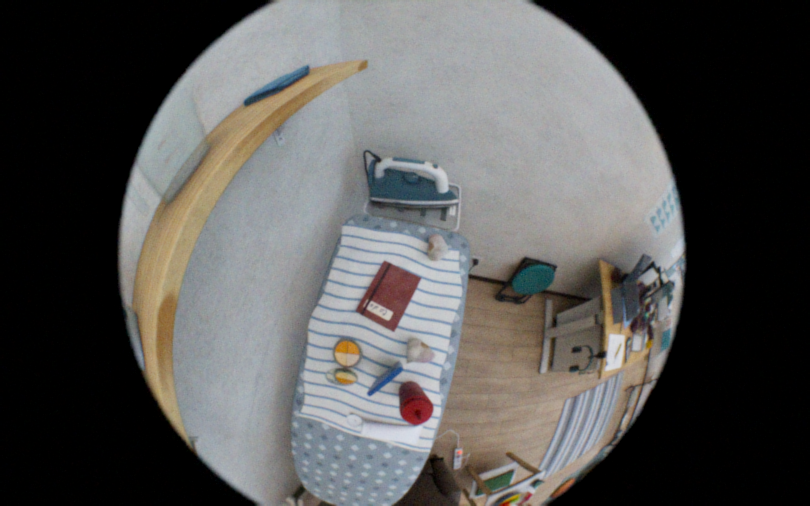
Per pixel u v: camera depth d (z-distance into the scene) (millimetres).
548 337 1198
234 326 255
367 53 311
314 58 235
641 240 443
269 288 369
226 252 230
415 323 466
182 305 131
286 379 444
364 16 183
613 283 655
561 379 1052
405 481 261
